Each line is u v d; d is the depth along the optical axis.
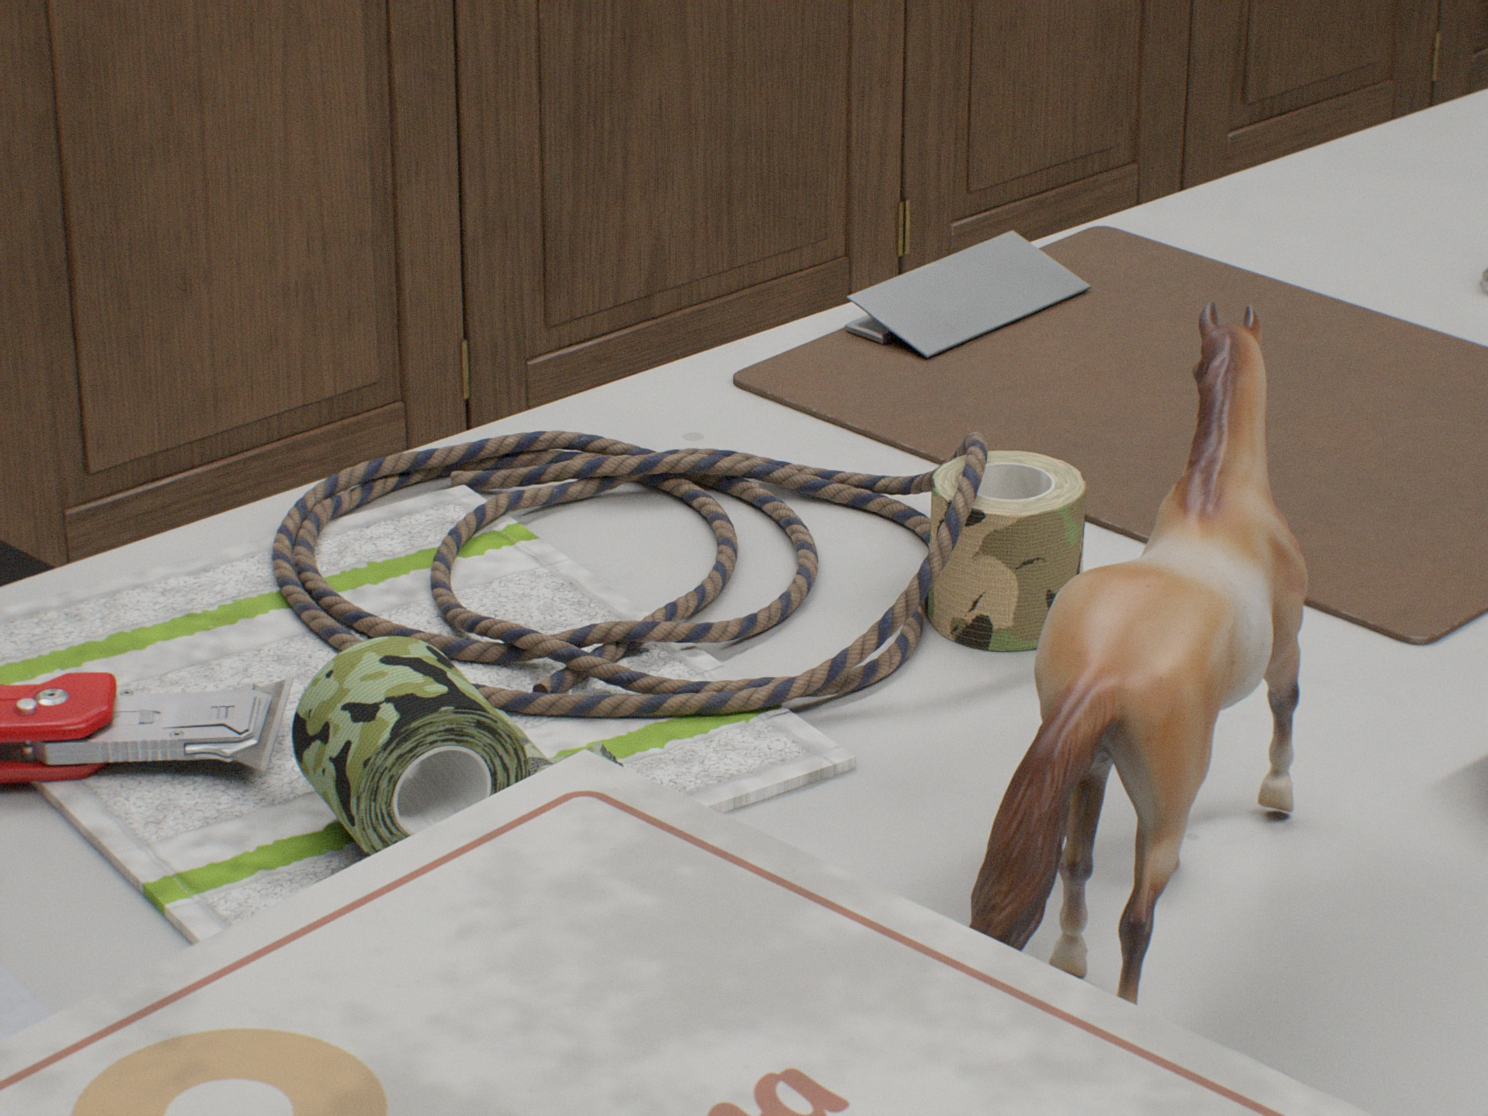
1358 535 1.315
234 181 2.698
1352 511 1.333
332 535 1.309
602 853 0.975
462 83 2.807
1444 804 1.151
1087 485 1.352
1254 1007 1.048
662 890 0.959
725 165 3.018
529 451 1.367
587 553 1.307
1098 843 1.129
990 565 1.228
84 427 2.684
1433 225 1.596
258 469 2.800
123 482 2.727
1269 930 1.085
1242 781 1.164
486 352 2.912
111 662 1.223
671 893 0.957
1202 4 3.341
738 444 1.390
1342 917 1.092
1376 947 1.077
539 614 1.255
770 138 3.041
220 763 1.163
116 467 2.718
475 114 2.825
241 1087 0.878
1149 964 1.068
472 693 1.097
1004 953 0.932
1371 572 1.289
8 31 2.529
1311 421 1.403
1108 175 3.335
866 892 0.958
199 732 1.152
